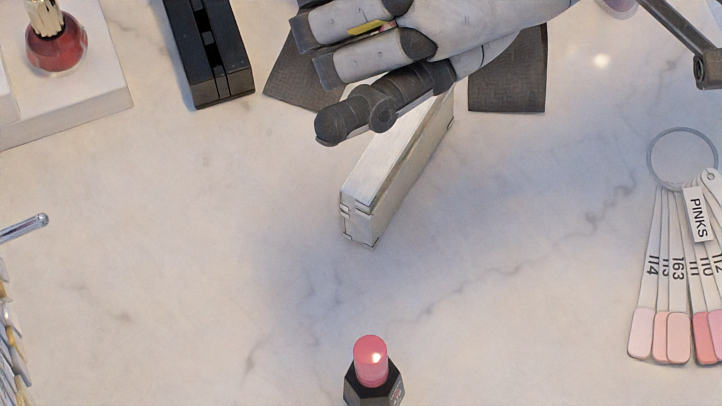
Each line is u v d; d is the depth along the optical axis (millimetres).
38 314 1018
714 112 1055
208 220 1038
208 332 1010
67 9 1065
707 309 996
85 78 1045
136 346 1008
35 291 1024
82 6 1065
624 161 1044
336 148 1054
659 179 1029
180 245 1032
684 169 1040
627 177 1040
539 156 1047
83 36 1034
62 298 1022
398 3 751
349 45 776
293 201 1041
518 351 999
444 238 1028
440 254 1024
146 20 1094
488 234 1028
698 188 1019
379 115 765
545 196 1037
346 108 758
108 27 1093
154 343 1009
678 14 823
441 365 997
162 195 1046
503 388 990
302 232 1033
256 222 1037
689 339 989
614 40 1077
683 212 1022
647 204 1032
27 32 1042
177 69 1079
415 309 1011
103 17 1063
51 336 1013
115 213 1042
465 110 1061
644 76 1066
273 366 1001
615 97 1061
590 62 1071
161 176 1051
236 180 1048
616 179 1039
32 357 1008
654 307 1003
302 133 1059
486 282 1016
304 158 1052
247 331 1010
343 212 996
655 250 1017
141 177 1051
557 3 786
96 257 1031
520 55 1058
